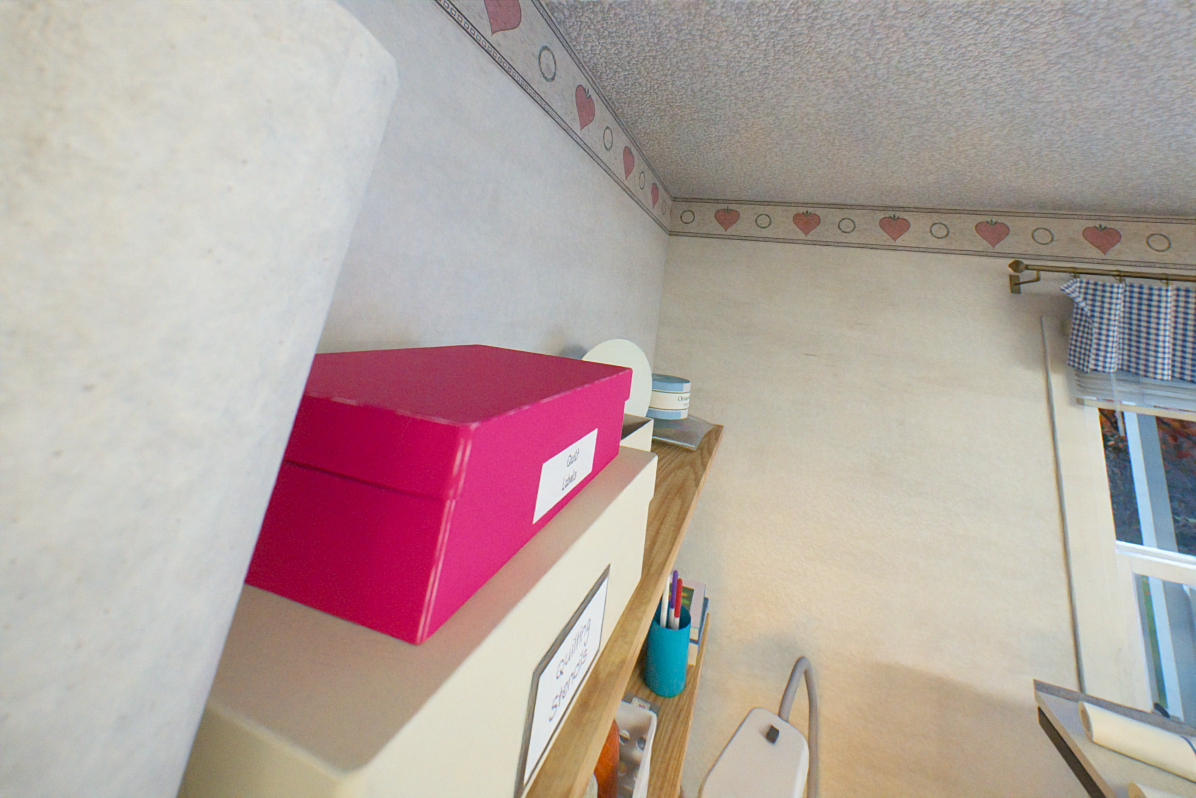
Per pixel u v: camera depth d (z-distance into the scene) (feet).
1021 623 3.056
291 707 0.390
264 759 0.359
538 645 0.609
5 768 0.203
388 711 0.397
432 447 0.515
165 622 0.259
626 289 3.271
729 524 3.667
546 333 2.101
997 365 3.513
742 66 2.205
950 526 3.302
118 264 0.233
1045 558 3.120
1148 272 3.157
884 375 3.692
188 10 0.259
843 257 4.043
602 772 1.518
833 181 3.660
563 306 2.263
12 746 0.204
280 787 0.349
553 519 0.789
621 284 3.152
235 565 0.308
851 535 3.439
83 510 0.222
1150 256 3.461
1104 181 3.024
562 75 2.112
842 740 3.117
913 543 3.329
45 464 0.211
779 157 3.295
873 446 3.569
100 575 0.229
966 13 1.686
